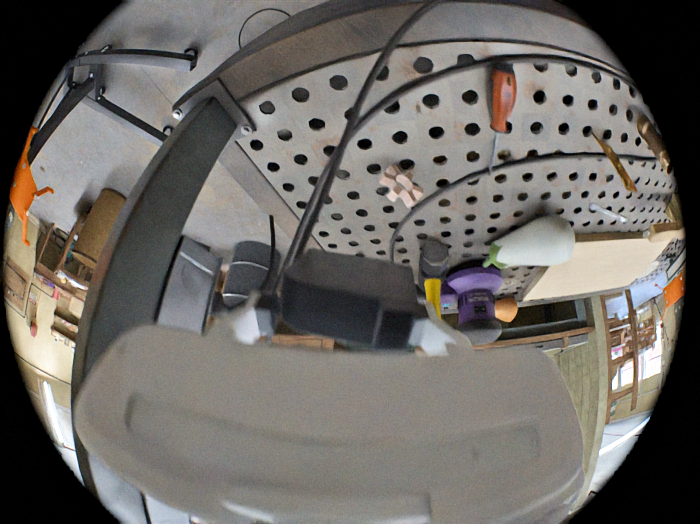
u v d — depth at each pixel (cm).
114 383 6.0
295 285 13.0
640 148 13.4
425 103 28.6
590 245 32.8
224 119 22.2
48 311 217.7
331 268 15.5
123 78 72.4
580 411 115.5
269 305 13.0
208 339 9.3
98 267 12.8
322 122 32.9
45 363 181.2
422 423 6.7
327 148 36.7
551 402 6.5
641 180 17.5
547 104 16.8
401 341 11.8
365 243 45.6
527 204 30.8
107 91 75.2
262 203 37.6
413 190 28.5
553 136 19.9
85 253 129.9
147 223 14.8
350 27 14.9
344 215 39.0
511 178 27.4
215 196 168.4
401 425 6.7
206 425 6.2
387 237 43.2
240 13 59.9
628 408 269.6
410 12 12.9
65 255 144.0
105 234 148.0
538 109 17.8
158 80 81.6
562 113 16.9
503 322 221.0
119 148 117.8
